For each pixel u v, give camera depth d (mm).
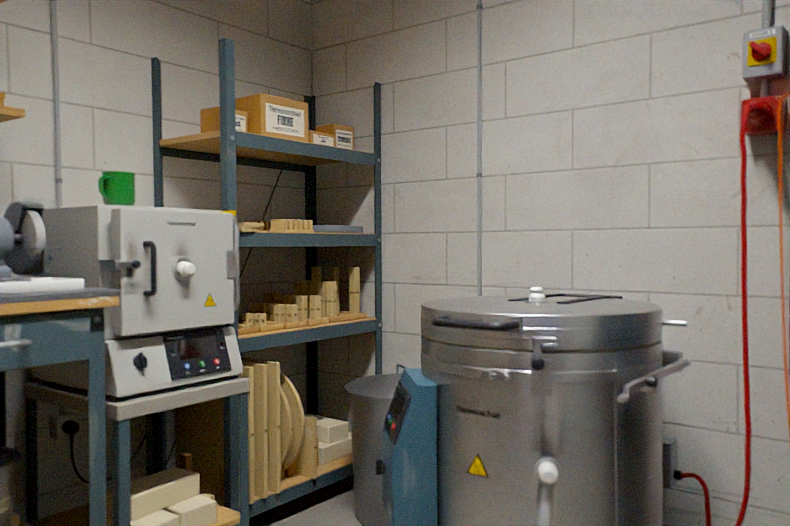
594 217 2268
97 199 2258
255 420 2308
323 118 2993
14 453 1747
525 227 2419
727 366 2038
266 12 2819
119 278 1762
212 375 1970
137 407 1765
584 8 2274
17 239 1776
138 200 2373
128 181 1872
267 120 2370
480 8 2492
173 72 2477
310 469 2483
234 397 2204
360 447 2347
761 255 1977
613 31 2217
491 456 1569
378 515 2312
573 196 2310
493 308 1674
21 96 2071
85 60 2223
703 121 2061
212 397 1948
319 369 3044
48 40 2133
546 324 1520
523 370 1534
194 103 2548
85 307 1606
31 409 2006
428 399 1673
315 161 2857
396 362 2782
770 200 1960
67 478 2194
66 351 1585
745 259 1742
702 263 2071
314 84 3020
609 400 1539
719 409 2054
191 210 1996
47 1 2130
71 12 2188
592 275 2277
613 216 2230
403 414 1682
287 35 2911
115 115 2304
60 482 2177
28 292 1520
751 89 1983
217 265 1991
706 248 2064
